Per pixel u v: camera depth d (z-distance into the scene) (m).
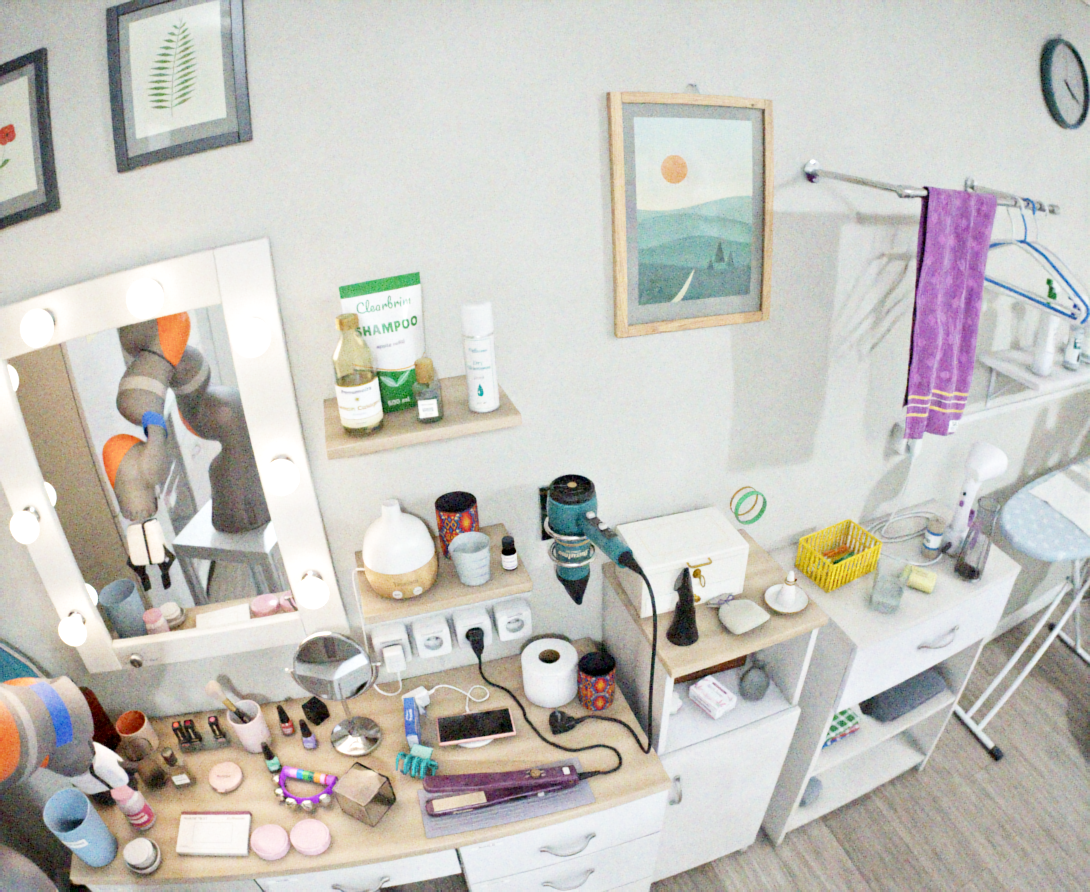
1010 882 1.366
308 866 1.033
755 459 1.489
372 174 1.017
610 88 1.052
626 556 1.096
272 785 1.198
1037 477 1.949
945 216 1.011
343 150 0.986
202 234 0.975
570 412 1.306
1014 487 1.914
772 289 1.312
